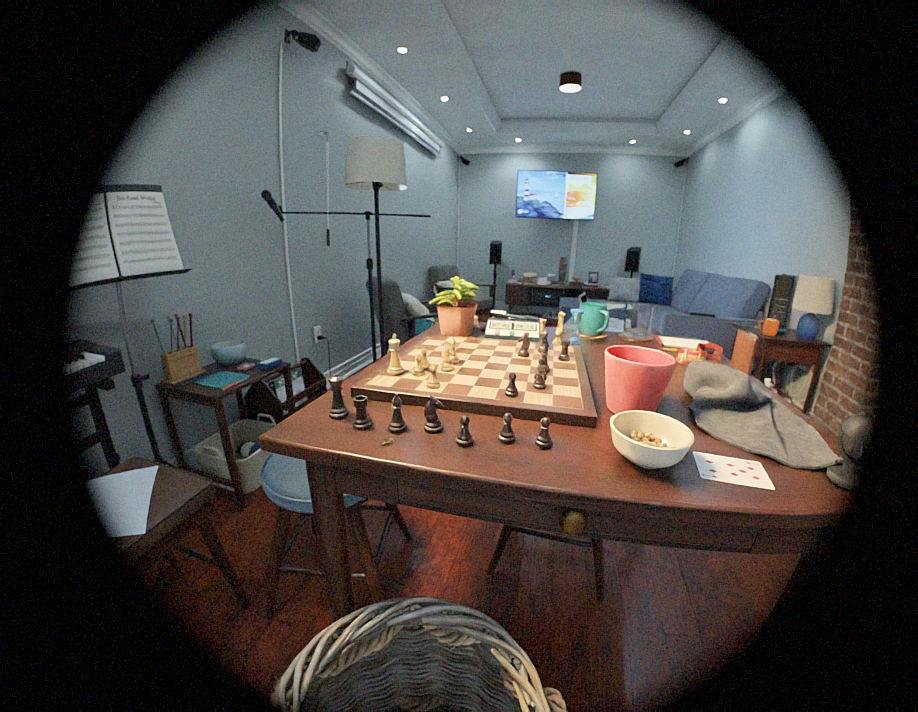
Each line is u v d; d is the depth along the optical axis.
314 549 1.155
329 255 2.428
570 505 0.384
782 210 2.394
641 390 0.522
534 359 0.765
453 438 0.481
